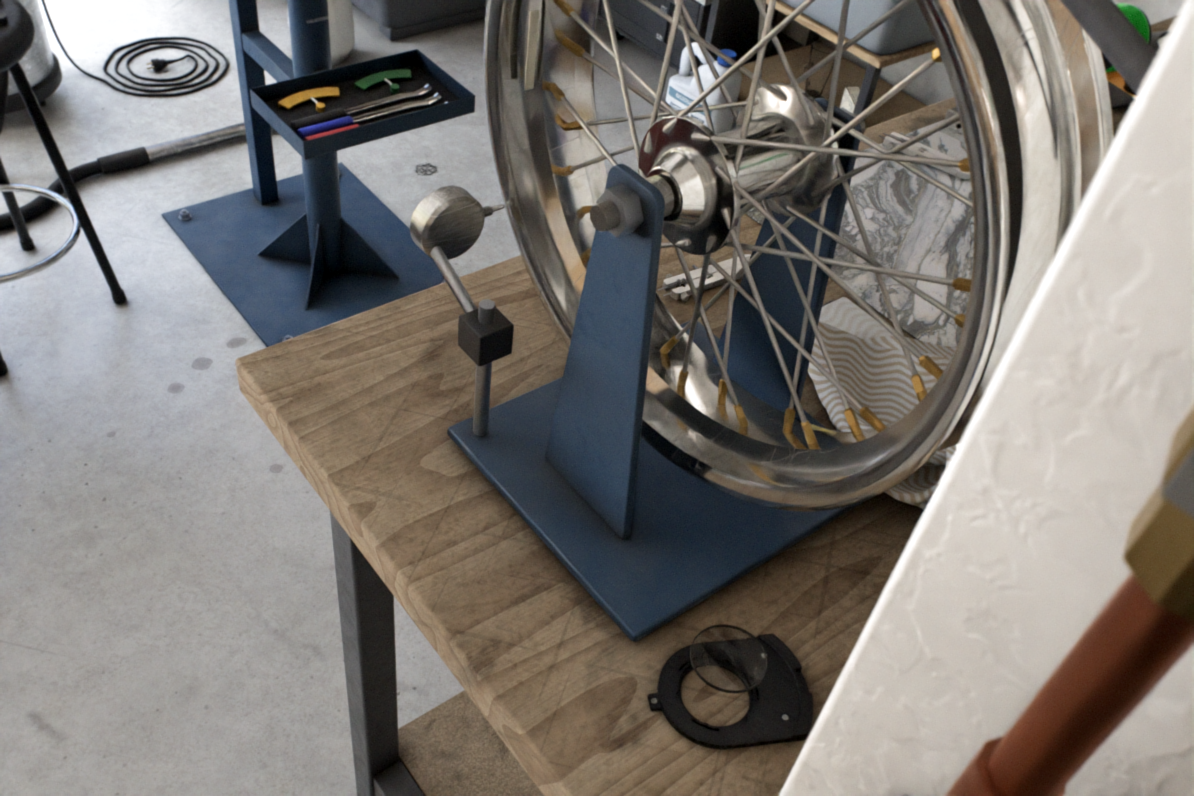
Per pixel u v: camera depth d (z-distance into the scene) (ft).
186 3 10.634
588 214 2.779
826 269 2.024
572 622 2.512
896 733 1.070
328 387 2.981
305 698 5.446
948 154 4.227
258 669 5.536
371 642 3.831
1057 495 0.805
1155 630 0.652
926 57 9.537
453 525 2.681
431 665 5.651
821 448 2.294
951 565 0.921
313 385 2.981
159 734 5.234
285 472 6.487
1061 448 0.786
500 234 8.419
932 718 1.017
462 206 2.611
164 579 5.865
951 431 1.856
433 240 2.622
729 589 2.624
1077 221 0.711
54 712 5.261
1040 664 0.883
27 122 8.876
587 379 2.473
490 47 2.535
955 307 3.520
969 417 2.163
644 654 2.469
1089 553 0.802
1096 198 0.693
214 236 8.004
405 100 6.512
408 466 2.804
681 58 9.311
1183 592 0.609
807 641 2.539
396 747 4.477
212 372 7.028
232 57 9.967
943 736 1.015
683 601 2.522
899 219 3.861
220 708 5.362
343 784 5.147
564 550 2.594
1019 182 1.772
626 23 10.492
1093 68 1.701
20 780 5.008
